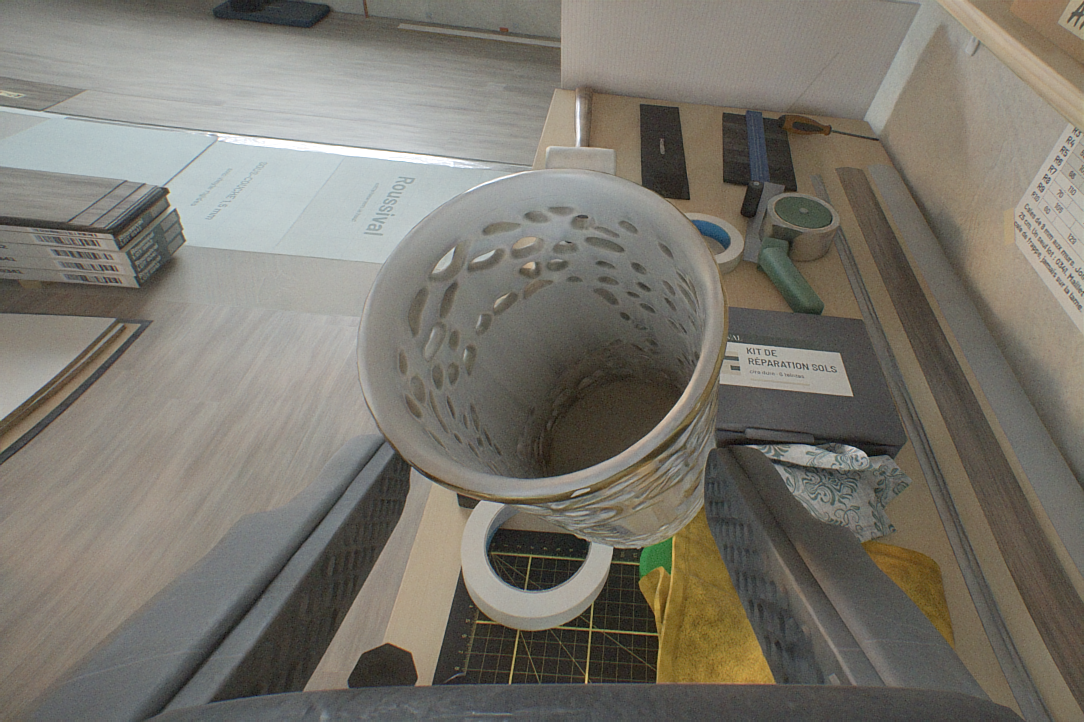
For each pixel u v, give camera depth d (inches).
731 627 17.96
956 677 2.72
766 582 3.74
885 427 22.72
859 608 3.09
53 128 86.57
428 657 17.32
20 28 107.21
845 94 45.49
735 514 4.38
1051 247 27.65
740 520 4.33
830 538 3.78
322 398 57.80
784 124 42.84
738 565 4.31
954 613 19.68
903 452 24.14
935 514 22.24
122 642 2.66
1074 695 18.54
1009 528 21.92
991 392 26.88
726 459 4.95
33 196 62.04
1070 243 26.57
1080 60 16.72
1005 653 18.98
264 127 92.76
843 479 22.28
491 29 132.51
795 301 28.46
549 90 112.75
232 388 57.70
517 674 17.11
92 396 55.90
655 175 35.18
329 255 72.84
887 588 3.30
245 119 93.94
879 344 28.53
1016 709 18.04
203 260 70.22
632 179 37.53
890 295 31.35
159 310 64.03
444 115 101.37
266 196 80.26
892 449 22.76
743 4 40.46
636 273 6.29
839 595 3.19
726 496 4.71
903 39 41.90
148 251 64.96
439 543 19.71
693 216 33.45
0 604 44.60
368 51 117.20
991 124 33.11
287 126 93.64
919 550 21.14
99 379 57.25
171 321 63.07
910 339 29.00
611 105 45.01
